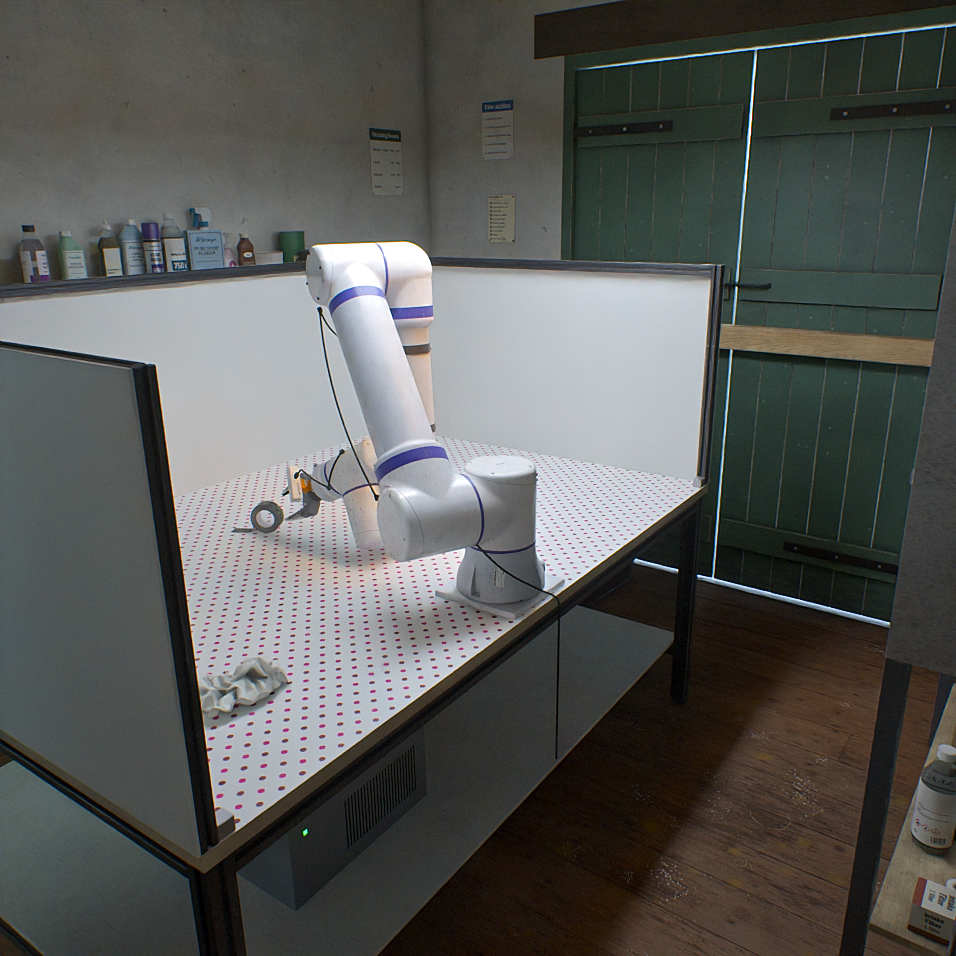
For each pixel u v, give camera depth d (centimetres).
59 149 262.9
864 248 302.1
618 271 255.5
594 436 278.9
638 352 262.0
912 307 295.9
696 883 206.5
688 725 269.3
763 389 337.0
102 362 95.2
